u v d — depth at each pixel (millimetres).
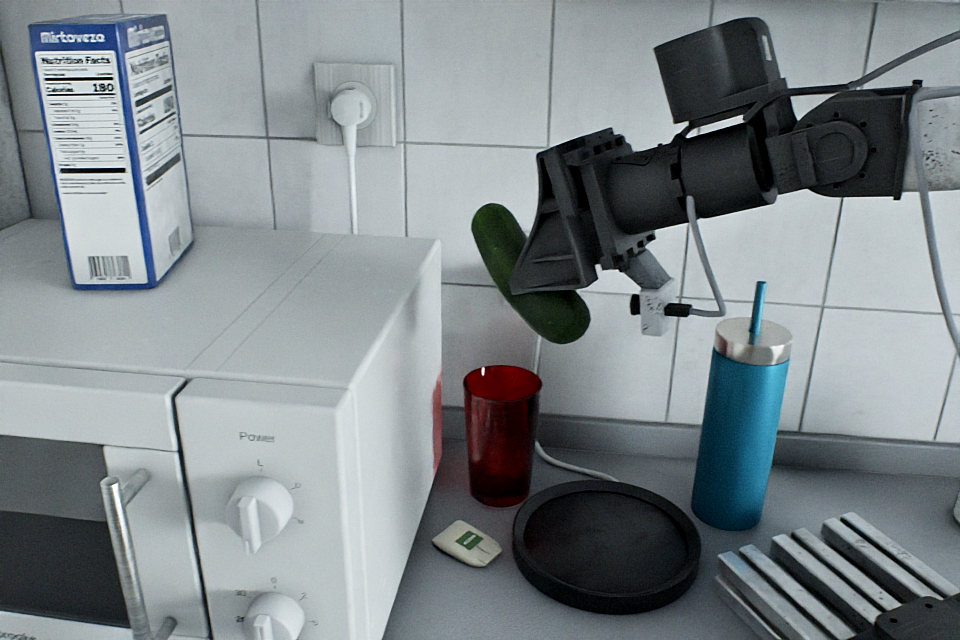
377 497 630
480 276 916
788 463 947
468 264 912
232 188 914
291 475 540
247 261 765
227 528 565
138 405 535
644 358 928
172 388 539
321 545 560
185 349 589
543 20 803
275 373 556
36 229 851
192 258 771
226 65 861
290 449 532
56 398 542
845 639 646
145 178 673
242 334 614
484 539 808
